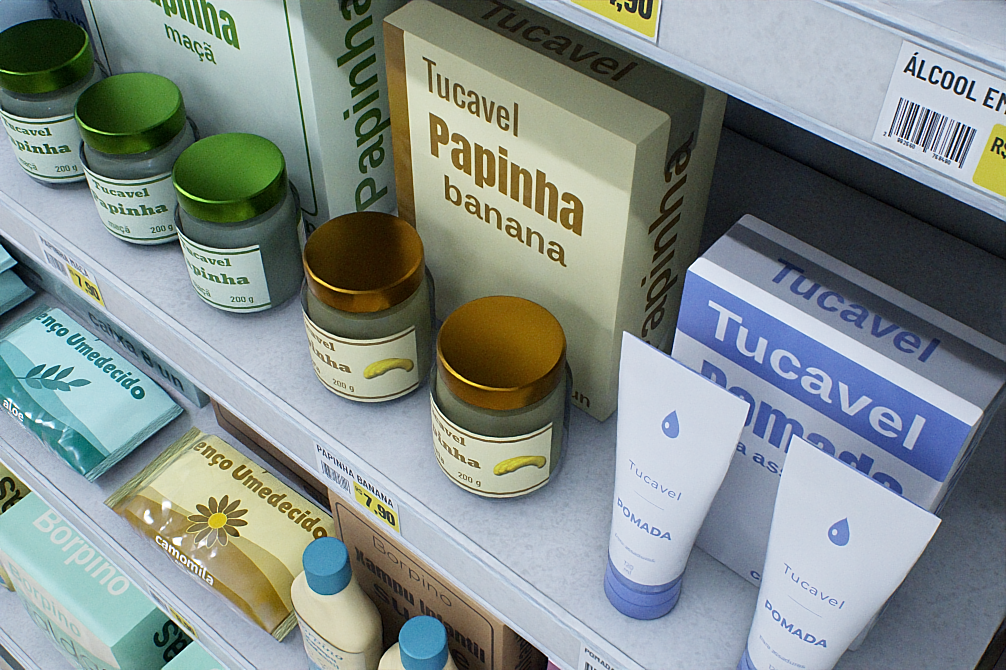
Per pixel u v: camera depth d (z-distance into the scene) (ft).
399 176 1.808
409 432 1.834
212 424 3.076
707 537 1.655
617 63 1.534
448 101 1.613
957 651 1.584
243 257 1.864
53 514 3.342
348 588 2.189
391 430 1.836
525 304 1.647
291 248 1.941
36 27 2.117
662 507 1.428
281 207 1.882
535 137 1.535
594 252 1.597
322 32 1.786
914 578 1.661
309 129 1.908
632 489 1.450
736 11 0.968
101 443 2.925
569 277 1.670
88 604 3.146
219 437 2.925
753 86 1.002
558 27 1.591
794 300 1.310
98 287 2.120
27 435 3.046
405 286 1.689
